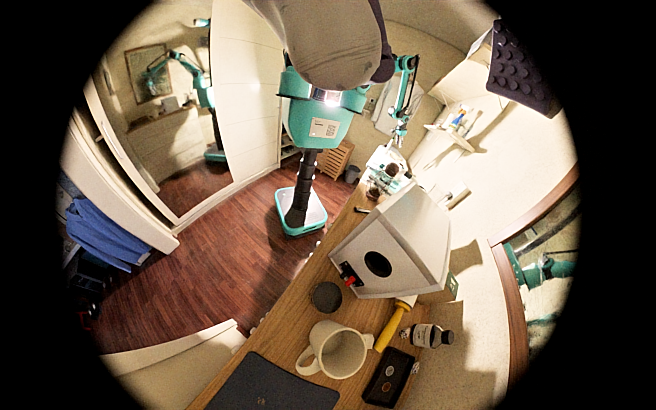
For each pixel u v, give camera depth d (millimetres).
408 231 131
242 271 909
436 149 764
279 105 1136
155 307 413
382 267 178
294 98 399
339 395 102
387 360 147
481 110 282
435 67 624
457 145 487
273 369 123
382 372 137
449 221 185
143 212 469
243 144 1125
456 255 276
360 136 1721
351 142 1860
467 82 273
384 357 158
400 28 495
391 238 137
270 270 986
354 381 127
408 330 195
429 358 137
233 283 825
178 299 561
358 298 251
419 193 211
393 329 188
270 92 963
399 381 117
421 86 866
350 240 206
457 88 401
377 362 156
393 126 1248
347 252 225
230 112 791
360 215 424
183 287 637
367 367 148
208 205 1088
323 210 1257
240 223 1173
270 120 1219
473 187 305
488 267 149
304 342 173
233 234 1081
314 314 212
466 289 181
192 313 554
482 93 240
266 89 905
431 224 156
